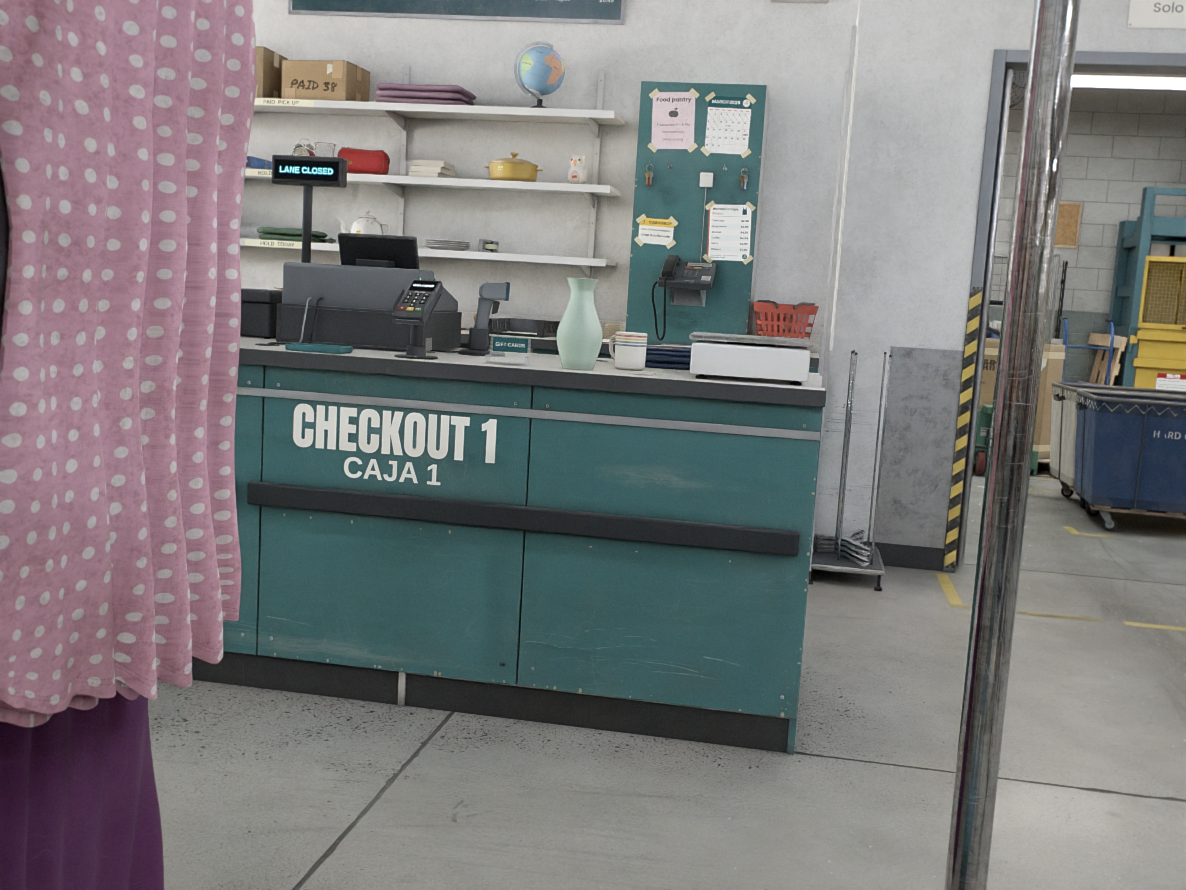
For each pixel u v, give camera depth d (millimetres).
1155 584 5088
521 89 4974
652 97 4726
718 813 2532
